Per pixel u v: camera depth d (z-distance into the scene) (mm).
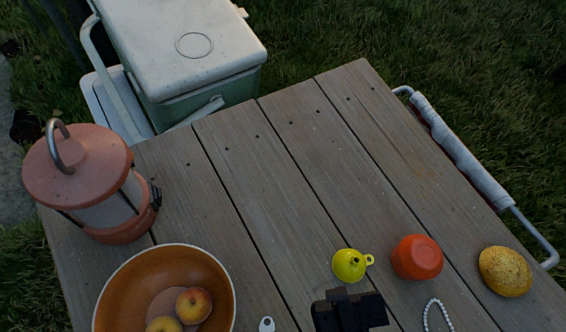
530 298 570
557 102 1798
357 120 692
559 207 1508
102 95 1142
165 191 586
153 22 840
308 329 514
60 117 1491
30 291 1177
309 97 705
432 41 1927
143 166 602
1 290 1190
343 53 1824
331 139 666
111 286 458
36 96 1468
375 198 620
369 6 1975
